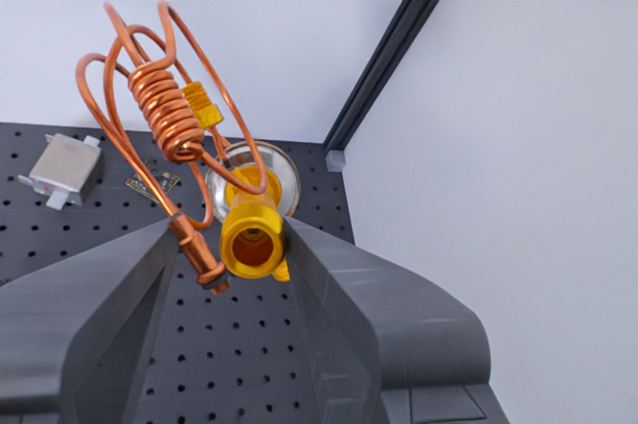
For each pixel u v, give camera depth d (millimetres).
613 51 231
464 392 75
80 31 374
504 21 303
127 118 478
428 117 386
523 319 284
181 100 100
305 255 118
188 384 405
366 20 405
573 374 250
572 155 253
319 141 566
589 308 242
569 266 254
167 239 125
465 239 338
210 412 401
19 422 63
